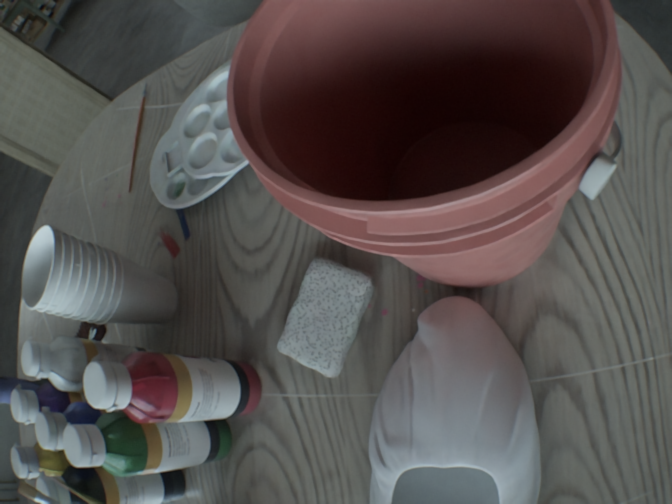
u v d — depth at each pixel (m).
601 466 0.225
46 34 3.960
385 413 0.249
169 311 0.407
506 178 0.113
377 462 0.235
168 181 0.453
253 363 0.360
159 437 0.267
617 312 0.254
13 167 2.798
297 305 0.338
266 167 0.149
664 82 0.276
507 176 0.113
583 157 0.122
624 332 0.247
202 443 0.307
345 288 0.326
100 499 0.251
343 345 0.315
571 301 0.271
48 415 0.239
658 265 0.248
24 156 1.275
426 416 0.229
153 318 0.390
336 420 0.315
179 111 0.487
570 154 0.120
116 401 0.217
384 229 0.139
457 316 0.262
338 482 0.298
